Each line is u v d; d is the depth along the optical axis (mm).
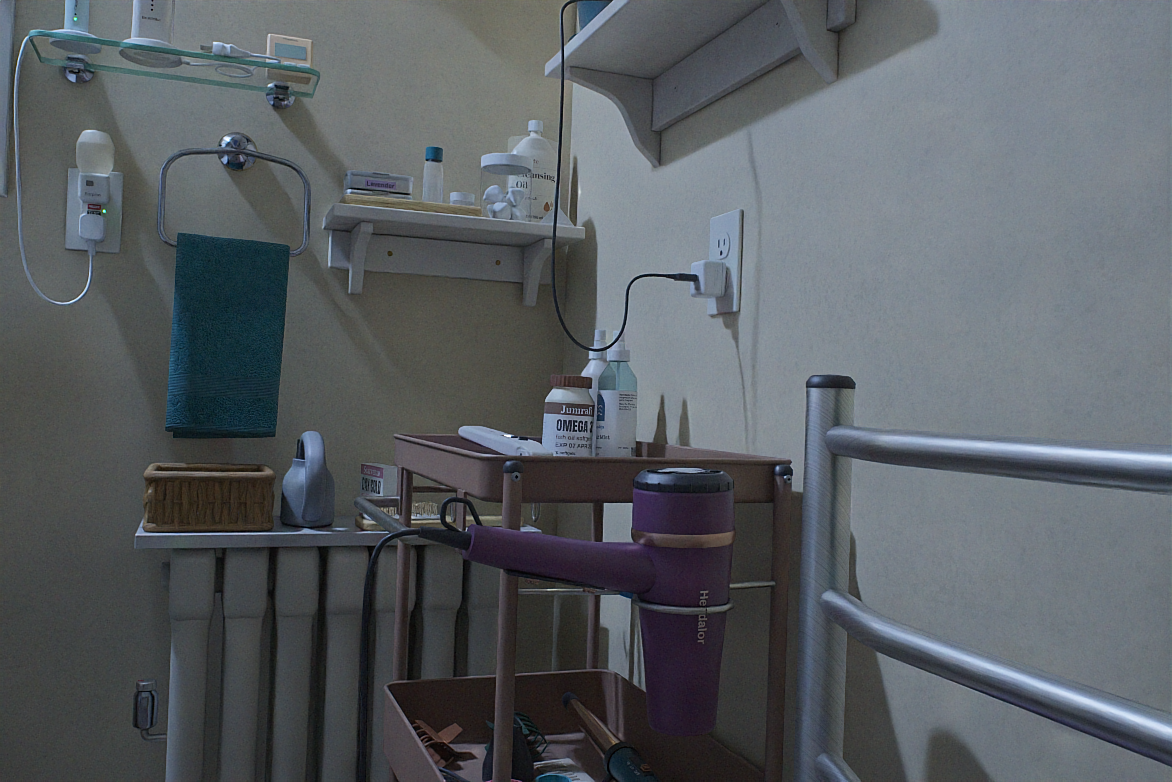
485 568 1410
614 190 1493
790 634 1010
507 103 1644
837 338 954
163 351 1467
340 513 1553
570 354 1644
